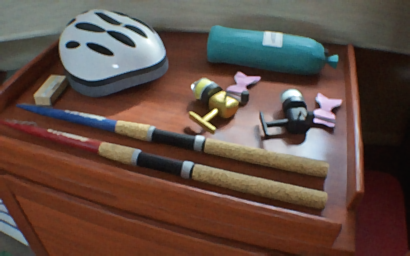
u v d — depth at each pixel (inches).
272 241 19.06
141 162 21.45
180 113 26.25
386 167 57.66
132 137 23.80
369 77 53.61
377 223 38.50
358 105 25.08
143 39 26.28
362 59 51.58
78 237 26.04
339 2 32.35
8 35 35.20
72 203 22.31
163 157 21.57
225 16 34.88
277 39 29.32
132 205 20.55
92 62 25.80
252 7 33.81
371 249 35.80
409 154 55.93
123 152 21.62
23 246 45.16
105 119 24.03
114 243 24.75
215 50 29.85
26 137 23.65
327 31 35.32
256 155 22.02
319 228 17.41
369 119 59.22
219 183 20.58
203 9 34.35
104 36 25.61
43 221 26.16
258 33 29.85
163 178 21.46
